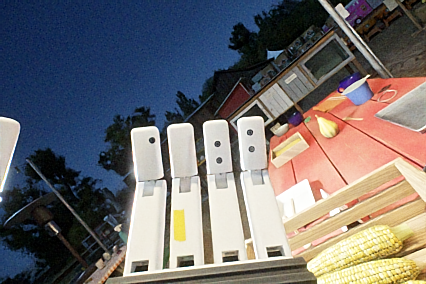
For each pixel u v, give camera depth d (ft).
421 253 1.089
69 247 10.969
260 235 0.326
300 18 122.292
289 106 12.563
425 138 1.809
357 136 2.670
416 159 1.686
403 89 2.859
